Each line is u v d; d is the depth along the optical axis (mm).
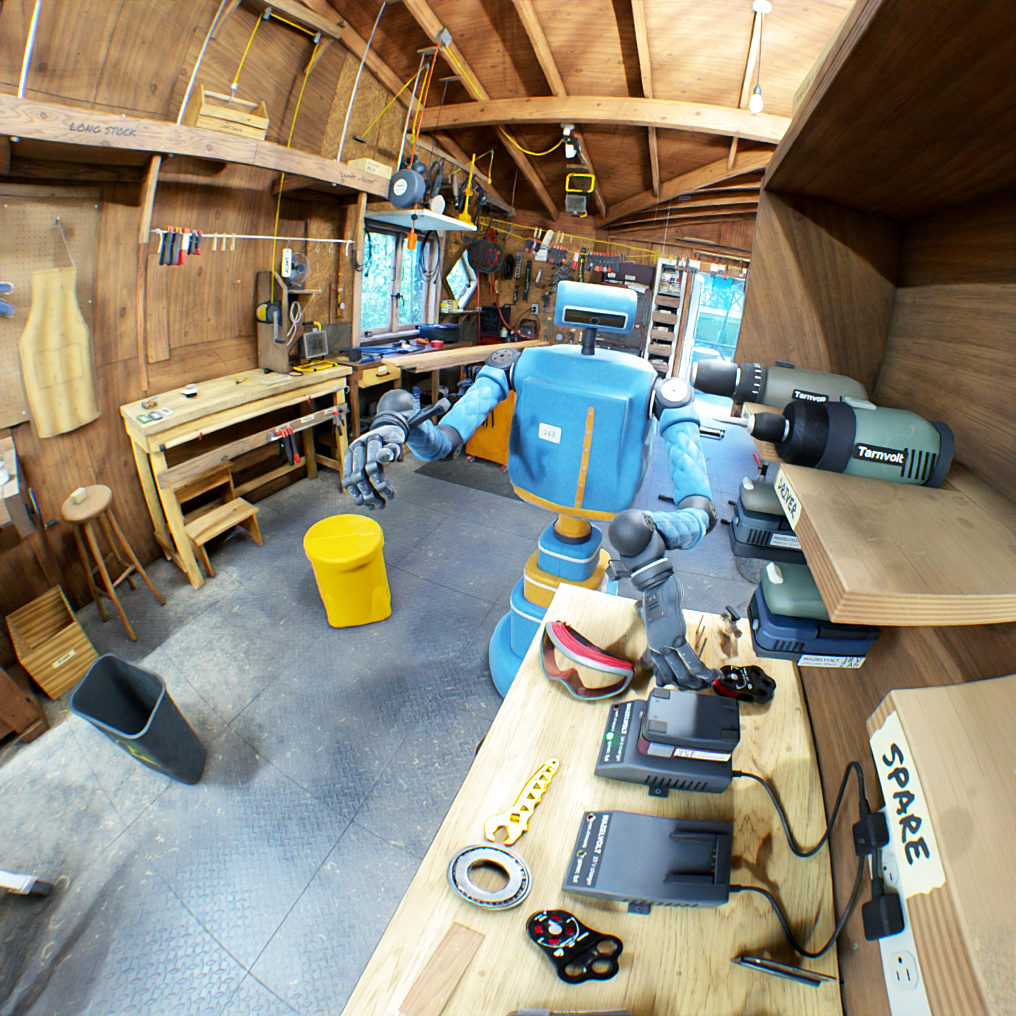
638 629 660
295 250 1994
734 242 5172
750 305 538
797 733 449
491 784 345
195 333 1405
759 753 420
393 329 3302
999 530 183
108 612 683
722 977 104
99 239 651
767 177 464
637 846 259
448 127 2564
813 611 285
